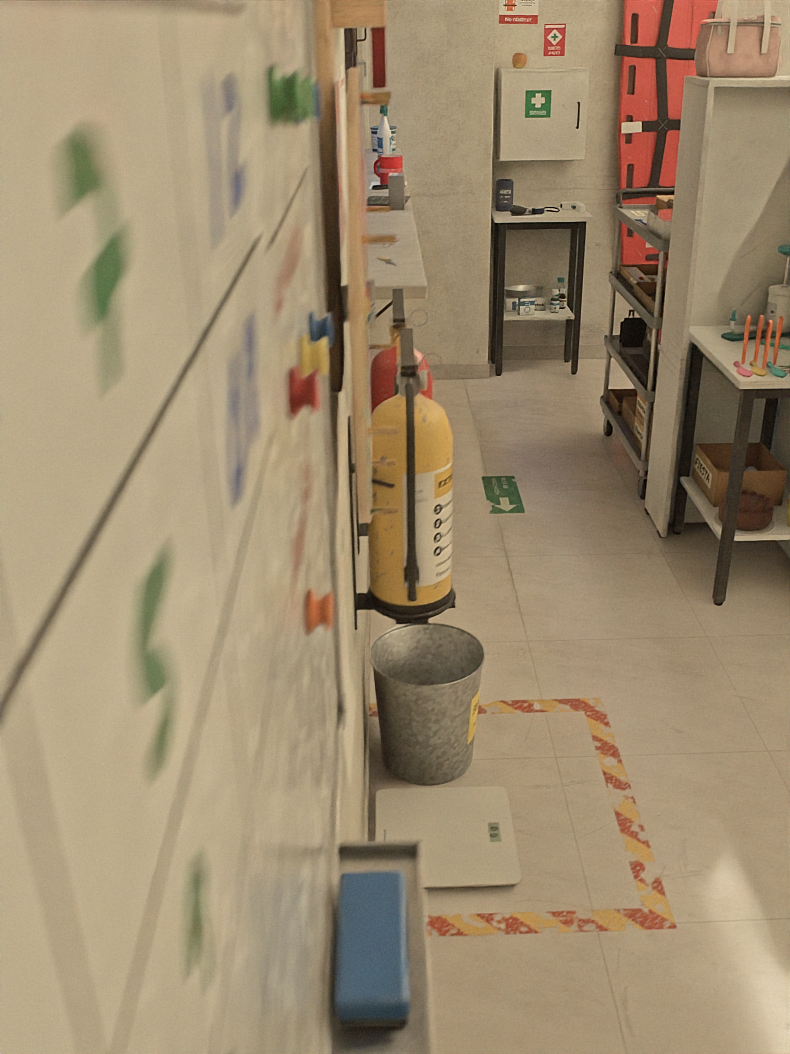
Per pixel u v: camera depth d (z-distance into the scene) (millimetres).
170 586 246
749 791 2349
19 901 141
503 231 4828
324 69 1046
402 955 720
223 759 318
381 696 2328
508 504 3773
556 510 3721
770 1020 1801
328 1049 672
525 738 2540
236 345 366
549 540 3507
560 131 4738
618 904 2053
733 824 2253
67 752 165
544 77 4635
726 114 3000
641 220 3749
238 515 362
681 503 3478
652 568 3318
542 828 2254
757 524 3039
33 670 150
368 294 1187
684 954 1938
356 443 1028
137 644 211
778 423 3428
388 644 2440
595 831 2243
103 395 191
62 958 159
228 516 339
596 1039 1776
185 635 263
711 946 1953
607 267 5184
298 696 582
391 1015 691
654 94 4742
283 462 526
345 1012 689
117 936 191
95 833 179
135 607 212
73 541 171
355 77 1049
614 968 1912
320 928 709
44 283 158
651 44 4647
